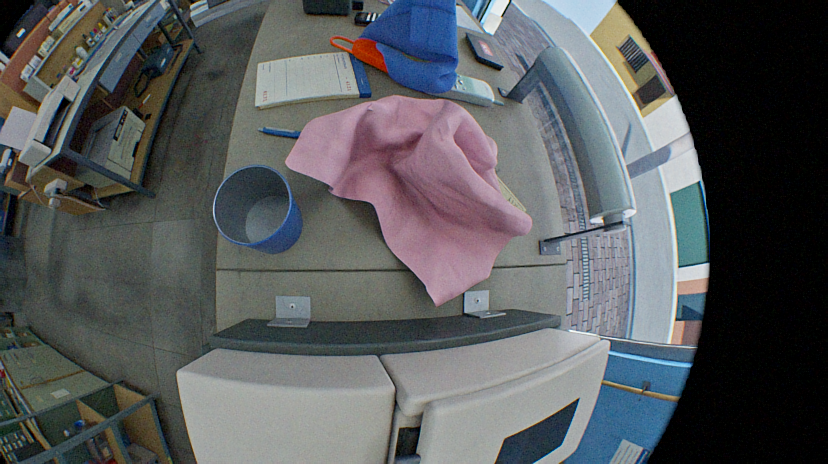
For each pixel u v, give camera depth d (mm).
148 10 611
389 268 270
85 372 1047
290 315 264
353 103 295
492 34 1371
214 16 336
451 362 130
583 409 70
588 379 73
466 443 76
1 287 796
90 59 562
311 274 271
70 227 1297
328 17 325
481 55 289
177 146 1308
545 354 102
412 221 270
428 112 224
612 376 410
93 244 1263
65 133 485
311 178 284
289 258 274
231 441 104
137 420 993
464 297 259
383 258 271
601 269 1104
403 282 267
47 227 1326
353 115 199
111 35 586
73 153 571
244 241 247
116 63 633
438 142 174
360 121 215
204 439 104
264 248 223
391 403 105
